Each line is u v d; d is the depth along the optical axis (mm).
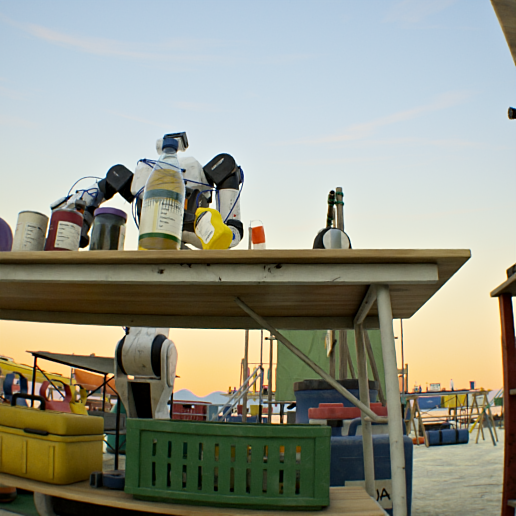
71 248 961
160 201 947
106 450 3833
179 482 866
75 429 982
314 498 831
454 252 824
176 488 862
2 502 1421
